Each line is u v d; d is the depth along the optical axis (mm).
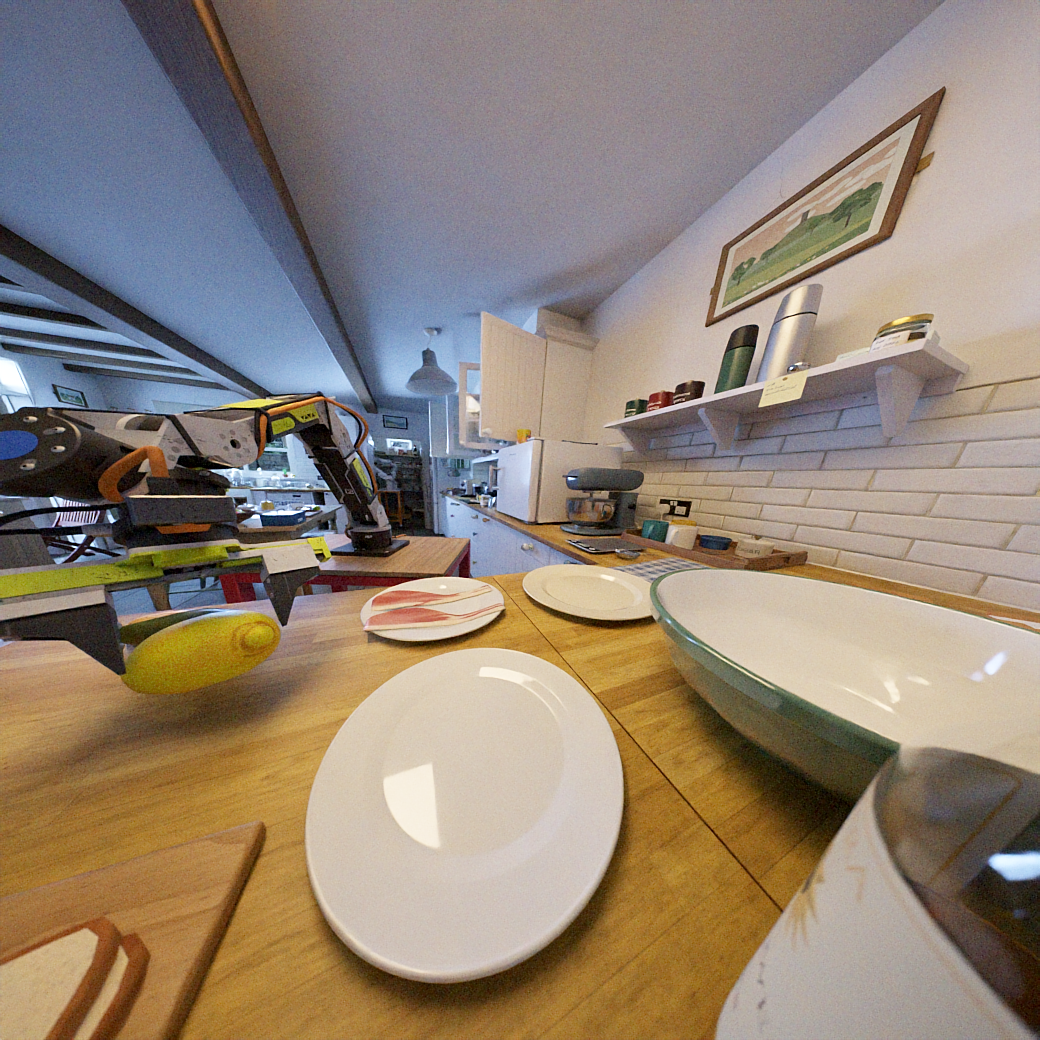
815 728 127
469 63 640
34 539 2006
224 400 3306
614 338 1406
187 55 583
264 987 108
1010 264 495
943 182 550
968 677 222
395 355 2203
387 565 586
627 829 161
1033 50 468
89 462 166
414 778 178
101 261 1299
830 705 246
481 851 144
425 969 105
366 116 741
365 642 332
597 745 199
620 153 804
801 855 152
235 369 2628
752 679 147
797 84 655
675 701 257
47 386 2493
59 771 181
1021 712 195
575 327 1641
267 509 2245
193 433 220
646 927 125
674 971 114
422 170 867
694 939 123
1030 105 472
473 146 800
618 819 153
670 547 808
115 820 157
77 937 100
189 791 172
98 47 635
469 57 631
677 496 1126
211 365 2319
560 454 1171
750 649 307
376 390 3127
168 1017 96
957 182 537
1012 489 501
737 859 150
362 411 3852
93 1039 87
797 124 727
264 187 849
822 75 640
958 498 551
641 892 136
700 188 891
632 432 1158
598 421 1558
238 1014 102
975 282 526
